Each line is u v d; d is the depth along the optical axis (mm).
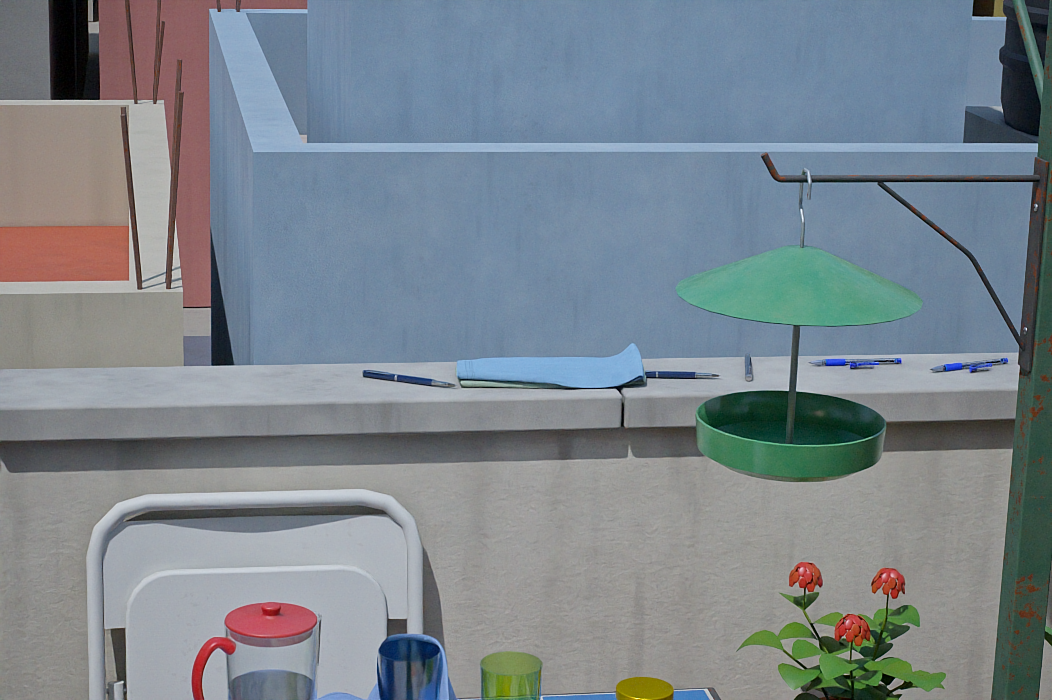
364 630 3031
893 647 3233
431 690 2669
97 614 2969
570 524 3103
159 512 3001
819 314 2203
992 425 3172
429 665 2676
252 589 3000
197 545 3003
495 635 3125
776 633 3196
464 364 3126
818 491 3152
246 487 3012
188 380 3056
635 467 3098
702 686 3198
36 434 2926
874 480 3162
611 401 3047
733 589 3168
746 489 3133
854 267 2294
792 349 2322
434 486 3056
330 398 2990
